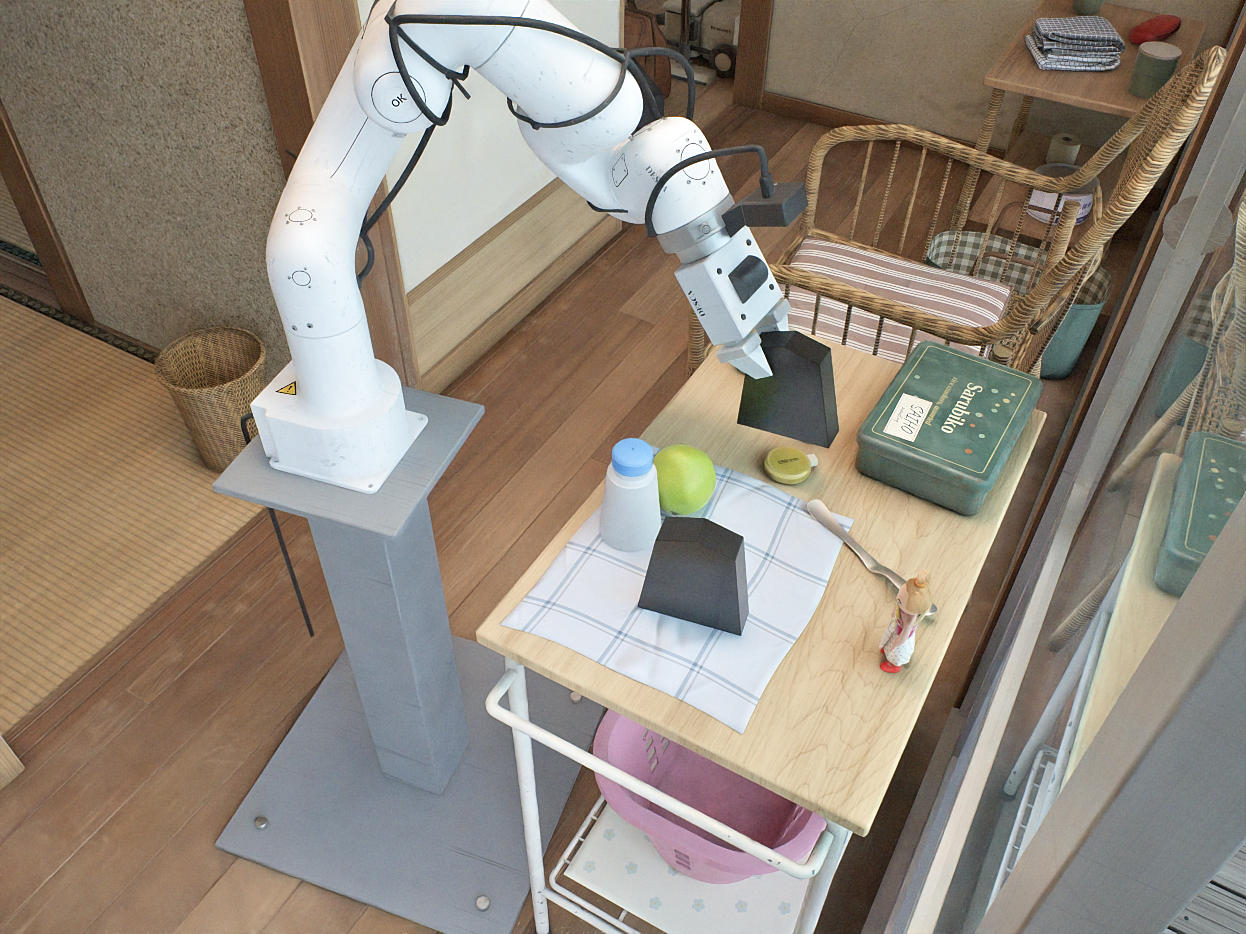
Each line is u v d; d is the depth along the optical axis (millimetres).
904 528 1038
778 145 3116
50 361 2324
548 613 954
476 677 1719
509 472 2088
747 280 942
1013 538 1978
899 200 2891
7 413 2196
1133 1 2598
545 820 1539
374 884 1466
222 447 2011
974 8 2795
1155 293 1010
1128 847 211
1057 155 2653
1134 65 2169
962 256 2415
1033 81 2235
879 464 1067
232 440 2002
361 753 1615
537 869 1274
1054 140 2647
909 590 843
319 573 1891
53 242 2280
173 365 1996
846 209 2851
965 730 1501
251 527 1970
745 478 1085
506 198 2213
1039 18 2337
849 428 1145
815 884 933
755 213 885
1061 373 2304
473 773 1593
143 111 1847
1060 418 2232
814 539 1024
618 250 2685
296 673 1735
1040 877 249
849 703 890
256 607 1833
